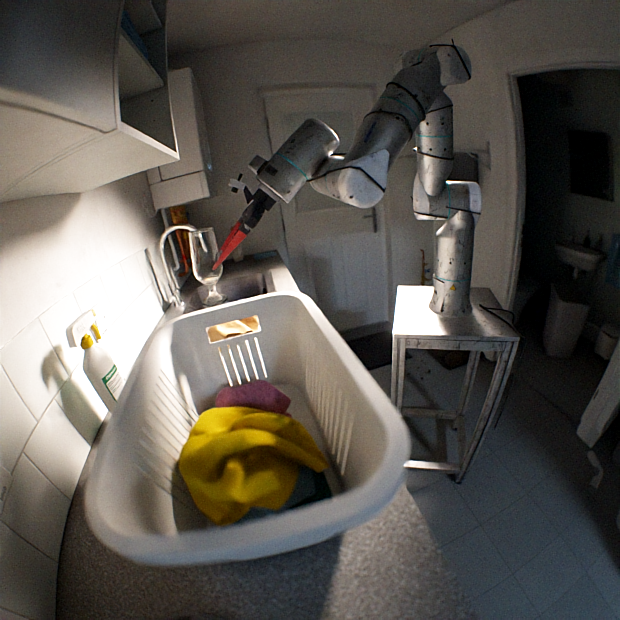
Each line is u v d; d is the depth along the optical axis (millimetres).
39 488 232
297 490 313
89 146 275
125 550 120
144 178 1049
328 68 1452
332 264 2212
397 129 445
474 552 723
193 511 296
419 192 694
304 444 352
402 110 428
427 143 588
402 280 2313
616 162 1003
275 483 280
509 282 1508
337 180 491
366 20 1077
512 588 496
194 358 520
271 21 1025
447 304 818
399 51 1457
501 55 862
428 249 2248
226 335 746
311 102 1627
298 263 2132
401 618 167
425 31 1148
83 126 203
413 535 268
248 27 1048
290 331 550
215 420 395
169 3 580
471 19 849
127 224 857
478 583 587
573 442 999
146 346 412
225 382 557
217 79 1330
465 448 1087
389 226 2098
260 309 541
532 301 2178
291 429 350
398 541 265
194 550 132
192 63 1225
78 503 298
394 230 2100
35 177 260
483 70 1051
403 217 2070
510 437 1192
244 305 531
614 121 821
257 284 1437
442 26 1035
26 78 64
